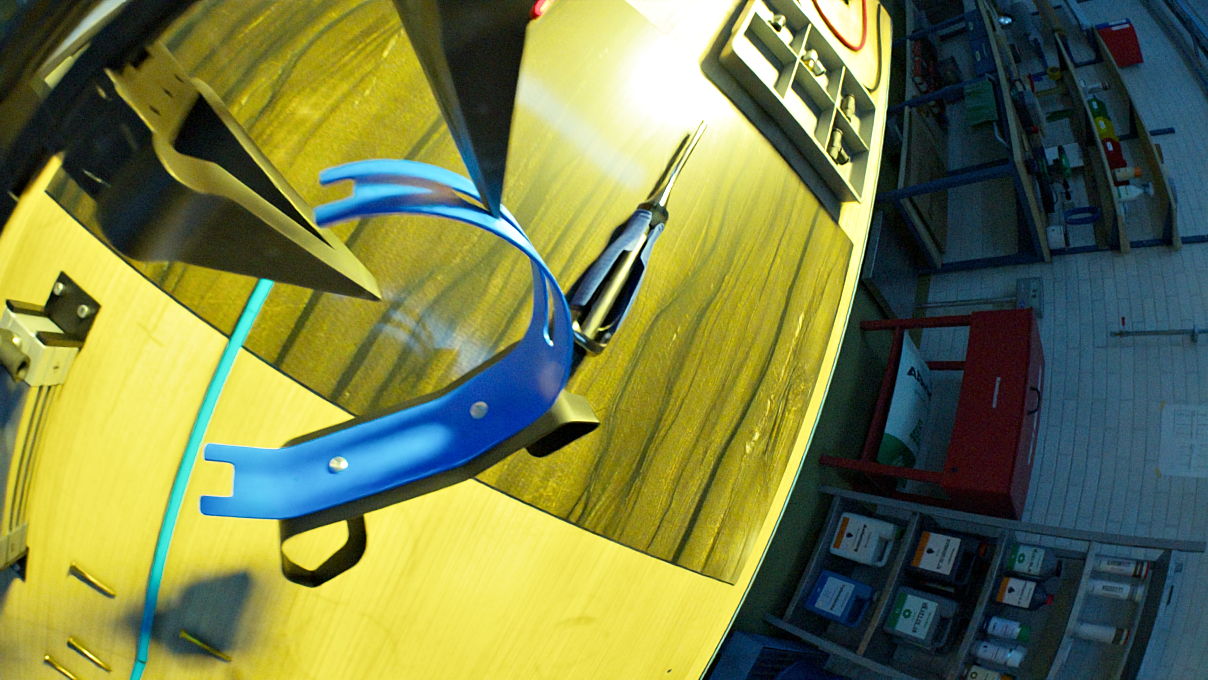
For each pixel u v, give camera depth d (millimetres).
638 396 357
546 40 324
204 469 216
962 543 1254
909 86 2234
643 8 373
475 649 292
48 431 158
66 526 158
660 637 369
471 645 291
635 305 357
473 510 297
